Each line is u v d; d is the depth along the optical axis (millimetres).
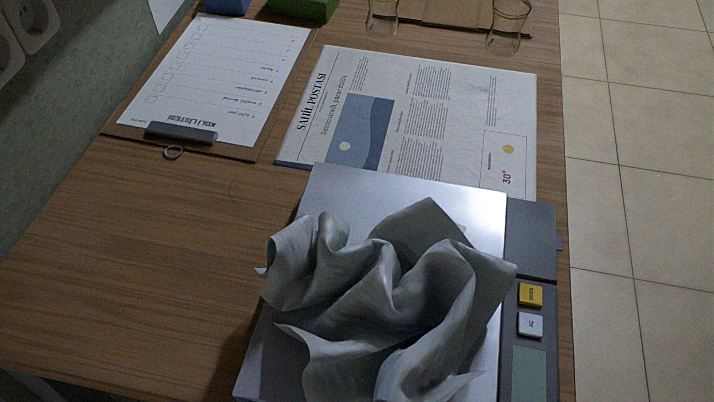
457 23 934
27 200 658
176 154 738
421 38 917
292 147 749
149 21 854
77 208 677
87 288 606
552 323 552
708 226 1774
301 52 881
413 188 653
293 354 519
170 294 602
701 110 2137
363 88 831
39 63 639
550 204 649
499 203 641
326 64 868
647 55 2361
